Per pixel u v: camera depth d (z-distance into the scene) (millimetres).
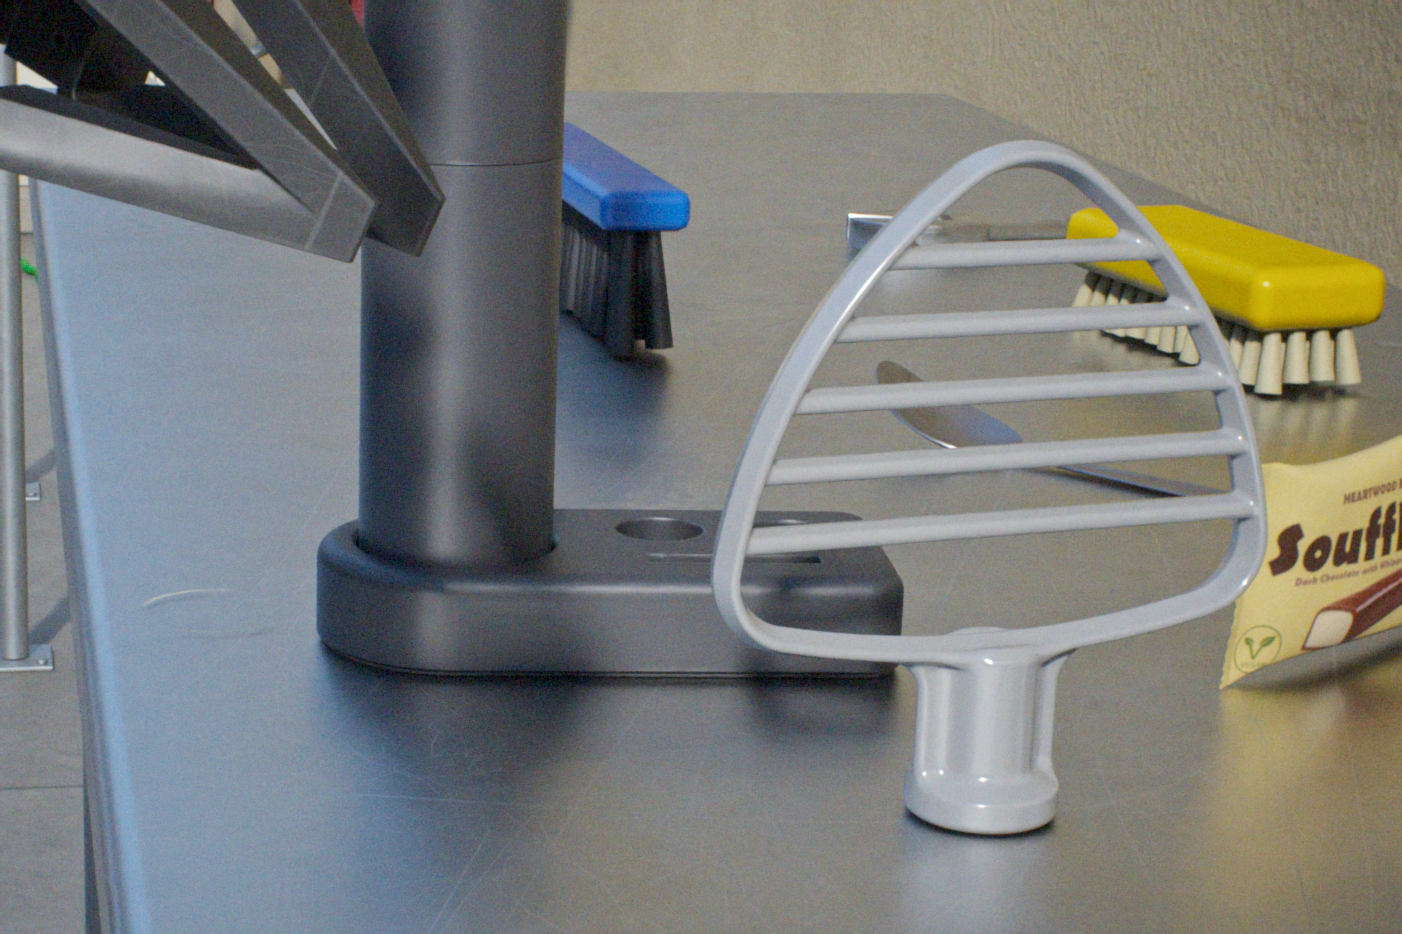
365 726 750
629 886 654
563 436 1051
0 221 3540
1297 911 652
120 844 673
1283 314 1136
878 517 959
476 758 730
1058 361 1198
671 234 1456
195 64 440
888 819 698
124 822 685
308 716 756
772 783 719
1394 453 815
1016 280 1366
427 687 781
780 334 1233
